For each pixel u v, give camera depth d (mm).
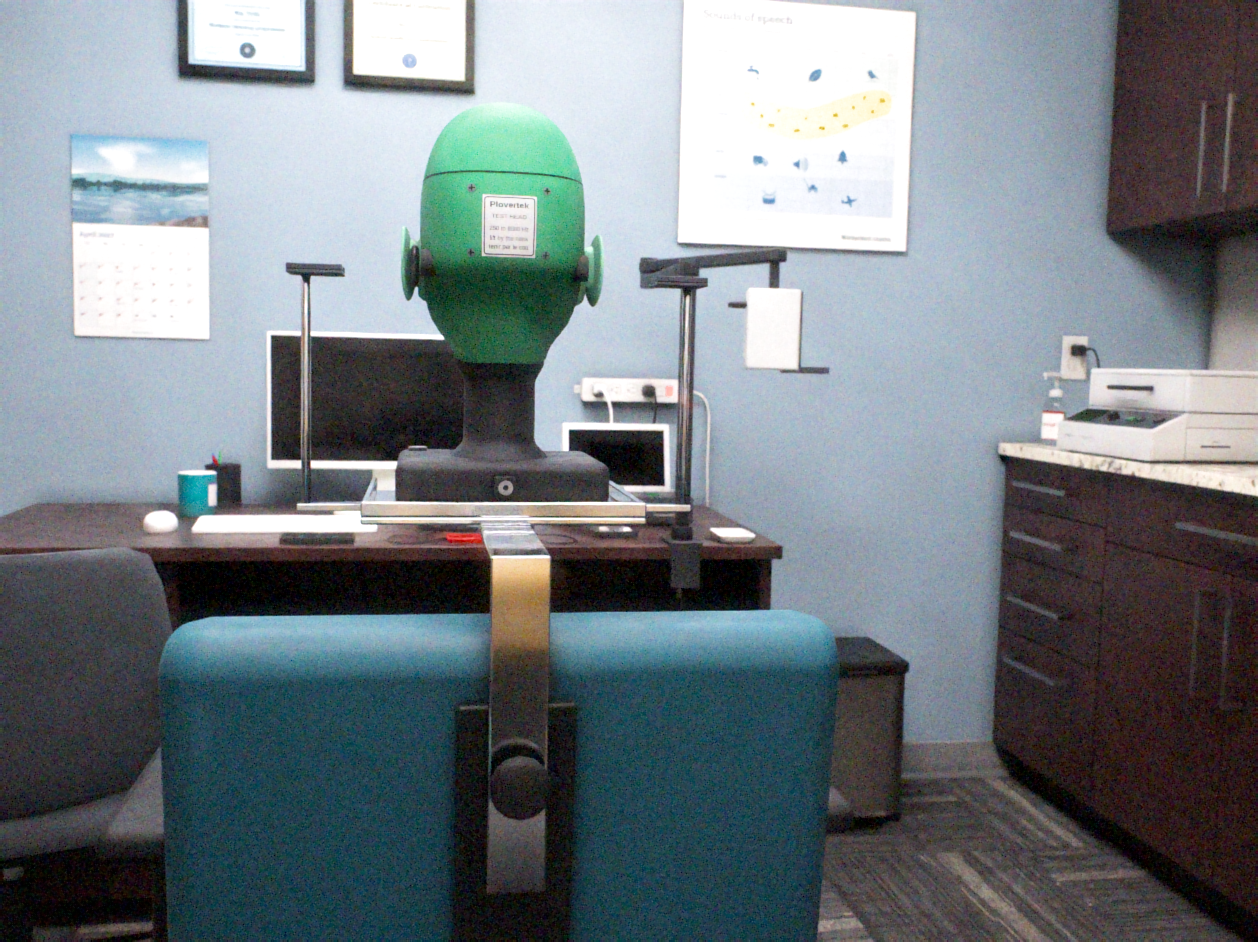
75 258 2846
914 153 3173
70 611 1640
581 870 865
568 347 3066
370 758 821
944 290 3221
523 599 807
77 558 1634
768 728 865
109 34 2819
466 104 2969
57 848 1723
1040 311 3273
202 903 823
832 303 3172
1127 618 2710
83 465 2896
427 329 3003
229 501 2849
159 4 2831
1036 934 2420
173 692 794
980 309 3243
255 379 2944
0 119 2796
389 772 825
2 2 2775
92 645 1674
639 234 3070
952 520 3285
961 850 2836
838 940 2375
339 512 2767
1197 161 2890
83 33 2809
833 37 3096
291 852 826
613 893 873
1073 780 2929
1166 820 2563
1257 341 3175
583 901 870
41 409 2868
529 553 815
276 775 812
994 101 3197
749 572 2592
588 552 2404
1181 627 2518
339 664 807
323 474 2992
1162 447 2623
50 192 2829
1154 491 2614
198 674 791
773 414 3173
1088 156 3255
